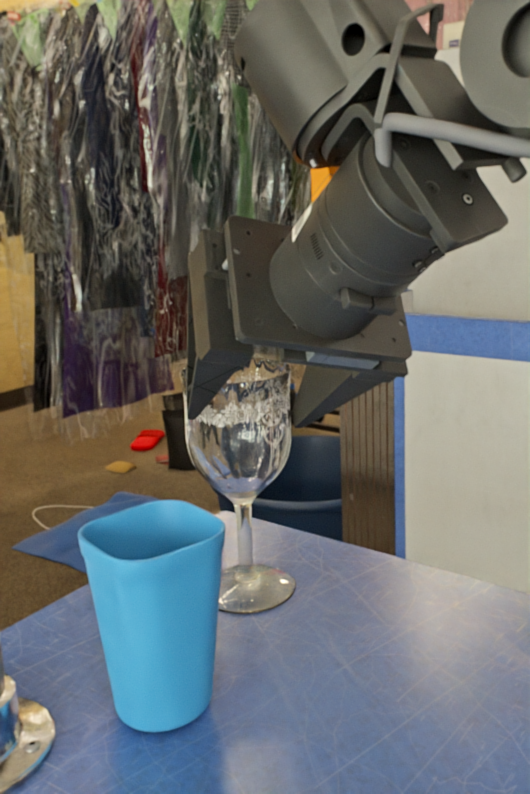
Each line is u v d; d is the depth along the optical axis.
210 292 0.435
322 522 2.089
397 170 0.354
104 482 3.376
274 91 0.377
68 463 3.618
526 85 0.310
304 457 2.575
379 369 0.458
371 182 0.355
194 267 0.451
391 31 0.354
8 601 2.480
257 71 0.382
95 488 3.316
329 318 0.413
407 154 0.355
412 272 0.383
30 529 2.965
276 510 2.069
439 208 0.349
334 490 2.574
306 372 0.522
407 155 0.354
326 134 0.390
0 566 2.701
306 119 0.368
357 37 0.369
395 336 0.451
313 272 0.397
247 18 0.377
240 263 0.425
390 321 0.454
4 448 3.858
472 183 0.366
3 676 0.418
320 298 0.404
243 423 0.501
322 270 0.392
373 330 0.446
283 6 0.368
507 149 0.325
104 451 3.752
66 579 2.589
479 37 0.317
